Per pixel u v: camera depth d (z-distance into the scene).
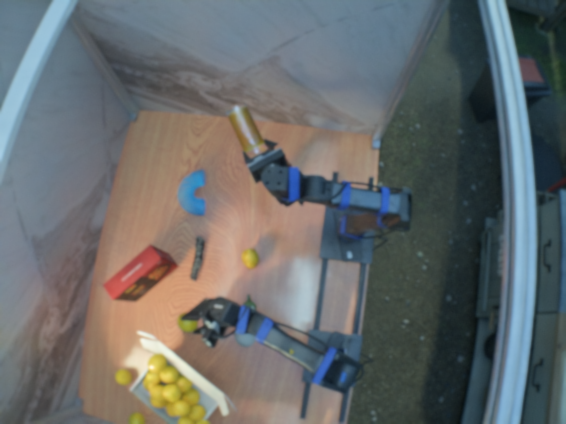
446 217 2.137
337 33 0.938
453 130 2.276
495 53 0.453
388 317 2.008
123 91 1.359
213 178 1.450
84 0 0.865
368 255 1.340
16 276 0.888
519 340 0.349
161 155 1.479
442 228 2.123
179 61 1.158
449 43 2.453
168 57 1.139
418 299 2.027
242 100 1.365
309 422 1.222
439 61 2.411
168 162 1.471
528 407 1.197
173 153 1.480
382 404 1.887
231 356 1.288
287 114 1.423
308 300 1.332
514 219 0.380
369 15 0.848
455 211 2.145
